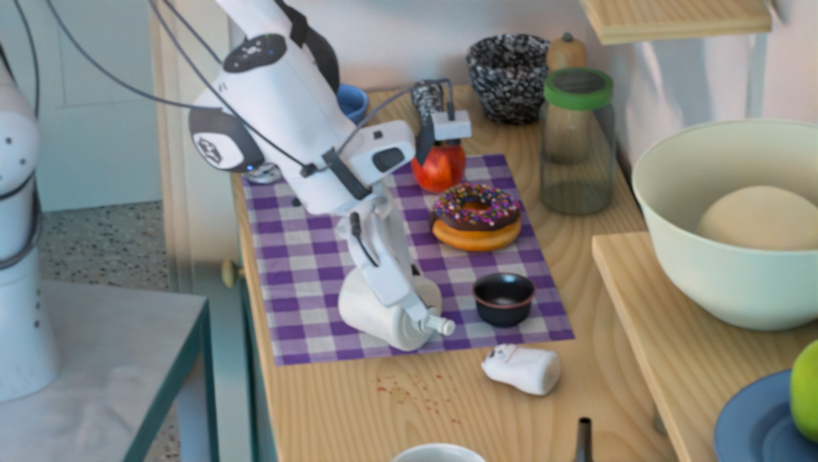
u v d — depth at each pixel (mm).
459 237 2578
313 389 2371
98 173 4443
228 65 2295
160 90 2991
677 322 1786
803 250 1744
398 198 2708
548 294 2522
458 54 2981
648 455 2265
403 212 2680
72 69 4324
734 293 1714
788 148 1849
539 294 2522
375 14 2934
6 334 2578
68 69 4322
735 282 1705
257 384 2984
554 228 2647
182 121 2958
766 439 1638
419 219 2666
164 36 2906
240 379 3166
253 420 3088
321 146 2305
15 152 2399
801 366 1619
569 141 2764
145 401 2603
